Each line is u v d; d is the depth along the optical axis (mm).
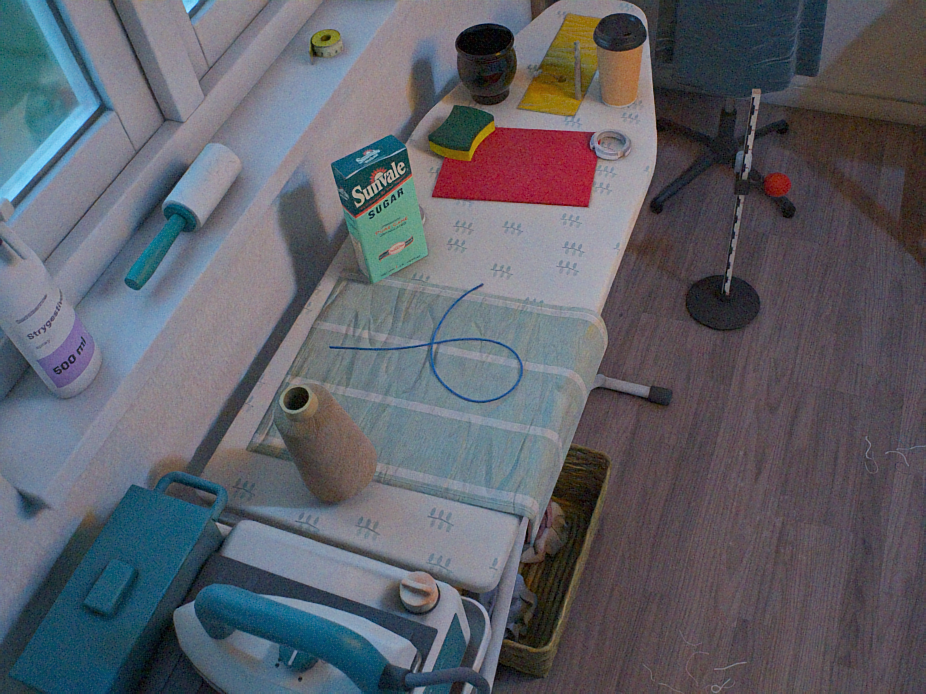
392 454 1058
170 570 860
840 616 1789
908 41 2460
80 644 823
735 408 2110
